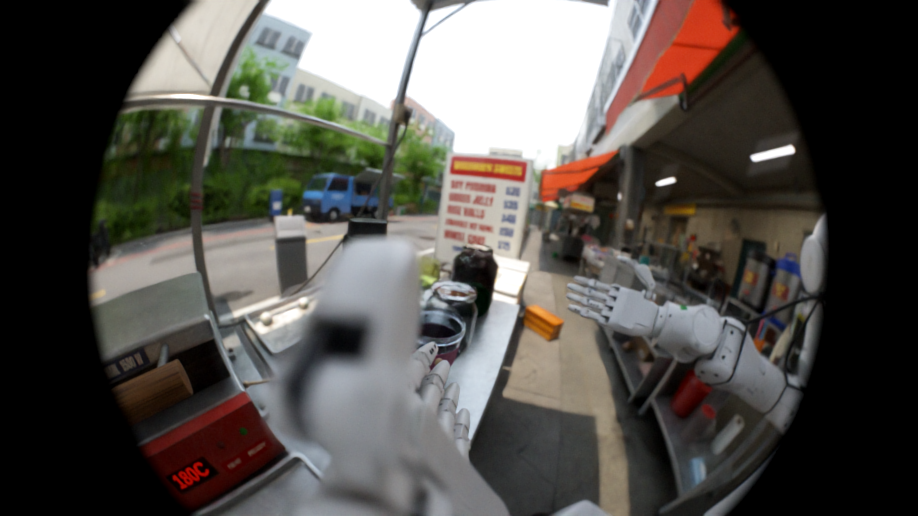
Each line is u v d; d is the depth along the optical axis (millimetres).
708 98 658
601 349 1710
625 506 290
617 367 1418
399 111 722
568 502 434
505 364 1490
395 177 9355
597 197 5141
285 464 114
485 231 2321
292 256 1799
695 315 173
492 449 788
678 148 2349
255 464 87
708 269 3151
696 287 3453
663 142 2503
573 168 4248
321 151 8628
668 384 824
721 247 2637
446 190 2399
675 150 2434
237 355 245
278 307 442
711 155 1728
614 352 1647
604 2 311
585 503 261
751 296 347
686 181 3452
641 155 2817
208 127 228
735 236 2067
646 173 4496
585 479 537
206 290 344
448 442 51
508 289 1342
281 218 1717
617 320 277
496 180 2166
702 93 600
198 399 74
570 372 1404
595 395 1133
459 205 2376
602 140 4842
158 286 86
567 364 1504
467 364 413
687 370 684
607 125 1436
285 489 86
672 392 806
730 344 113
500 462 710
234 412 99
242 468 68
